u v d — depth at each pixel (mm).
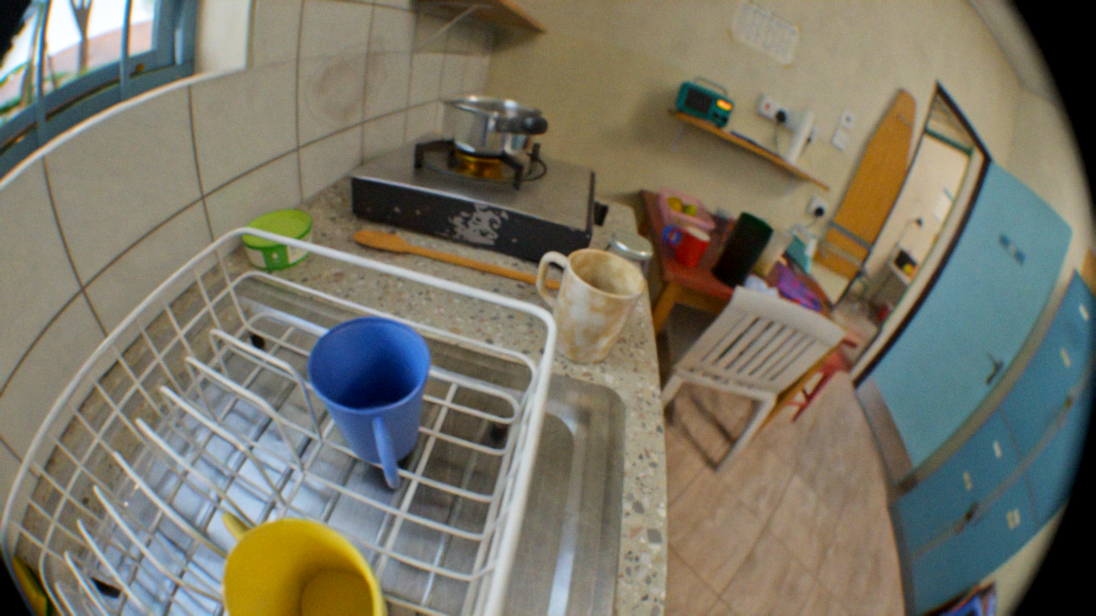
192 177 290
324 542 131
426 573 199
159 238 265
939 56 531
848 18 715
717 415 1537
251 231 256
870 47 746
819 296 1078
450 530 208
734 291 844
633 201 1517
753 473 1295
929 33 491
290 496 195
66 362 142
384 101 673
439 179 498
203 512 172
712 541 1039
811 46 880
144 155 206
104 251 186
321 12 369
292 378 267
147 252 250
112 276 203
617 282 390
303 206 528
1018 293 499
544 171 567
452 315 401
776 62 985
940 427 992
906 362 1419
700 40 1032
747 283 953
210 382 259
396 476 174
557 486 274
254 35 282
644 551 233
